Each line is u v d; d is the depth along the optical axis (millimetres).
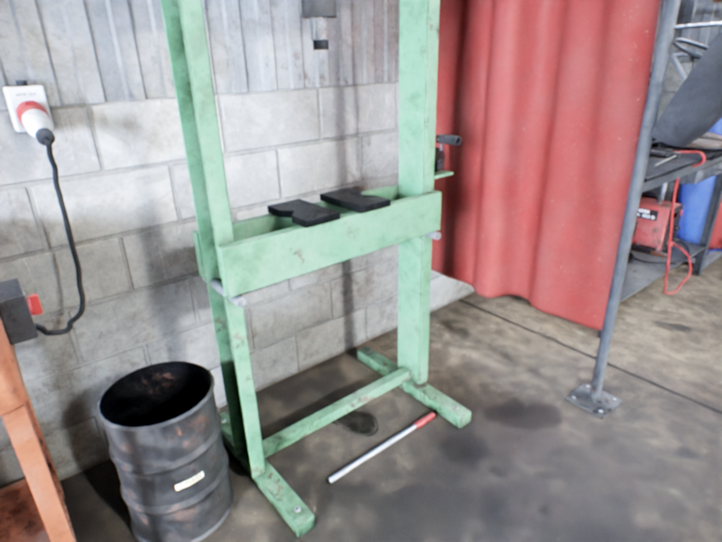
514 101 1882
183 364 1533
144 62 1478
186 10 1073
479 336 2466
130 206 1568
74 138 1417
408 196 1778
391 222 1609
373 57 1980
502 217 2061
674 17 1424
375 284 2374
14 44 1278
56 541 1114
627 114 1592
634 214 1658
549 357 2279
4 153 1326
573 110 1741
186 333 1821
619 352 2299
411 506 1549
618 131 1621
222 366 1551
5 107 1298
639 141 1580
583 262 1873
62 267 1497
